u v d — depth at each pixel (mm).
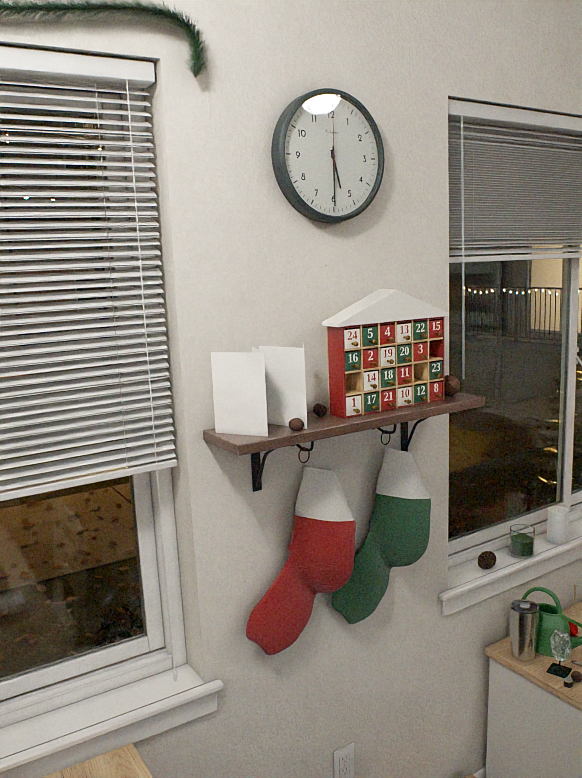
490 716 2161
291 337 1607
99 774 1386
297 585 1671
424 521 1770
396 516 1765
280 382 1510
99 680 1573
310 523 1626
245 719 1688
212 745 1646
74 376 1384
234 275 1506
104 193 1371
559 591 2331
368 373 1585
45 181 1309
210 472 1541
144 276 1500
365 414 1596
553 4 1928
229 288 1504
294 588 1660
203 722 1623
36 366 1355
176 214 1415
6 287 1303
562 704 1904
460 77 1776
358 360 1564
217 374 1457
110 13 1266
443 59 1737
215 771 1662
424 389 1687
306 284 1609
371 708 1920
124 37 1307
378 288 1725
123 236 1400
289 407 1506
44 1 1222
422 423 1870
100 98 1350
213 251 1471
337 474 1736
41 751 1391
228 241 1487
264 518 1636
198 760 1630
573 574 2362
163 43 1350
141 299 1446
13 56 1220
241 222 1497
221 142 1446
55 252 1344
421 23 1684
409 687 1992
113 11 1265
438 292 1836
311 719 1805
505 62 1856
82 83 1373
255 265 1530
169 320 1489
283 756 1771
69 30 1252
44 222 1324
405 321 1623
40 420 1360
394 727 1983
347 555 1646
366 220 1676
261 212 1520
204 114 1417
